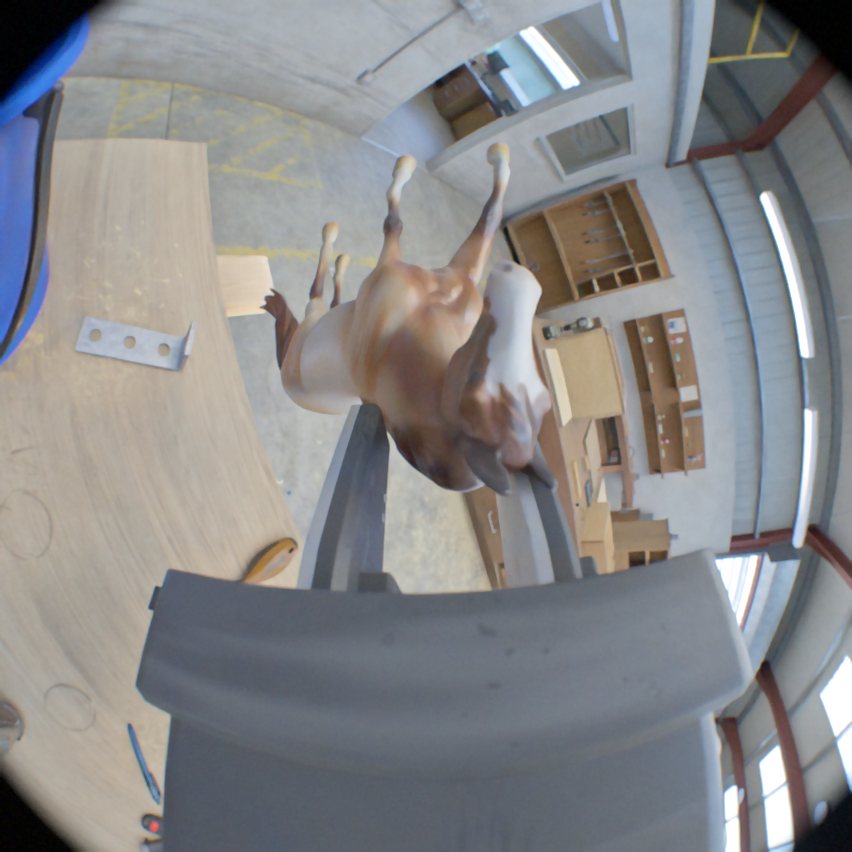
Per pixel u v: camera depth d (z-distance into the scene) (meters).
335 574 0.051
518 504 0.061
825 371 1.882
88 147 0.129
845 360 1.527
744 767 2.049
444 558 1.732
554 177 2.645
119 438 0.223
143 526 0.232
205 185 0.291
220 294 0.327
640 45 0.687
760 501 2.764
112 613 0.180
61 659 0.114
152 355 0.253
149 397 0.254
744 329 2.525
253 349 1.019
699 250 2.440
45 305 0.145
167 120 0.593
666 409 3.302
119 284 0.218
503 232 3.610
